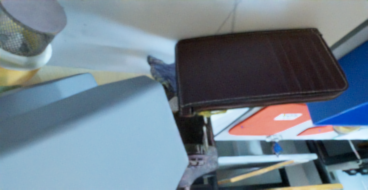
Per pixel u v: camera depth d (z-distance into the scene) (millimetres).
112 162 72
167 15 150
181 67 157
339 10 159
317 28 175
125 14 146
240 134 460
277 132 472
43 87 113
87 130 63
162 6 143
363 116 273
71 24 151
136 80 94
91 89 86
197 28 164
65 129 59
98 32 160
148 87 86
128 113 75
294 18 163
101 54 183
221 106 138
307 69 147
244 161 1203
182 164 111
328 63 149
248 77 145
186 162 115
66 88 122
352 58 204
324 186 1243
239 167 1479
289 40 161
